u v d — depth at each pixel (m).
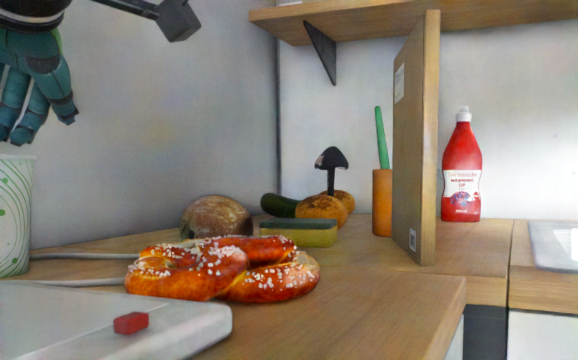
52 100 0.413
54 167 0.612
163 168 0.800
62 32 0.615
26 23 0.326
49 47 0.360
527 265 0.484
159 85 0.783
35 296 0.278
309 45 1.108
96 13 0.662
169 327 0.225
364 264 0.487
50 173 0.607
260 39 1.077
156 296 0.310
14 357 0.186
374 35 1.030
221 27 0.937
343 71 1.087
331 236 0.602
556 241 0.641
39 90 0.429
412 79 0.506
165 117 0.800
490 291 0.431
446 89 1.014
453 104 1.013
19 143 0.416
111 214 0.701
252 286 0.328
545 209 0.975
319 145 1.128
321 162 0.827
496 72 0.977
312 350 0.249
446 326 0.311
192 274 0.315
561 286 0.410
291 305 0.334
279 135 1.173
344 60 1.083
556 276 0.432
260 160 1.100
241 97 1.014
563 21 0.925
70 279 0.415
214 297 0.341
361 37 1.045
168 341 0.217
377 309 0.325
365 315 0.311
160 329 0.222
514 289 0.424
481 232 0.759
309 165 1.142
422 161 0.463
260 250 0.370
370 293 0.368
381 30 0.994
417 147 0.482
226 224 0.617
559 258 0.511
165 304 0.263
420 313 0.316
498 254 0.550
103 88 0.679
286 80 1.138
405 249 0.554
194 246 0.409
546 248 0.578
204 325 0.242
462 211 0.902
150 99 0.765
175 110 0.822
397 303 0.340
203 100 0.893
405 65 0.548
